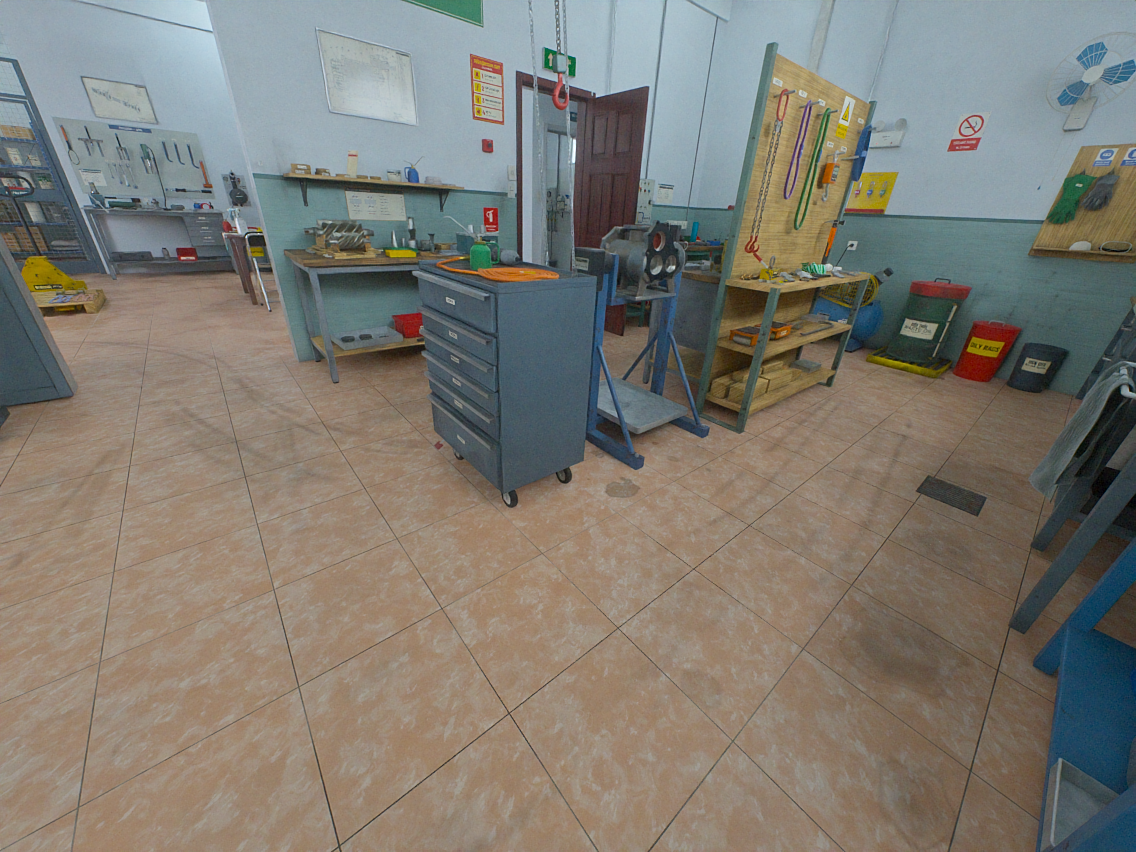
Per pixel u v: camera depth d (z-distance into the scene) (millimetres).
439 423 2001
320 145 2876
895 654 1284
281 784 928
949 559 1666
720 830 895
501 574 1487
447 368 1705
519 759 992
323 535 1615
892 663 1257
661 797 940
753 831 896
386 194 3230
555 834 876
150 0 5431
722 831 893
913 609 1439
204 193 6420
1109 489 1160
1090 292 3269
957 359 3963
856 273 3013
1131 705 987
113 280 5717
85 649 1175
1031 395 3418
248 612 1303
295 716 1050
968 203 3652
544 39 3560
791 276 2574
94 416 2353
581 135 4222
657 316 3004
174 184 6188
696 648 1269
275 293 5483
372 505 1787
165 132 5950
